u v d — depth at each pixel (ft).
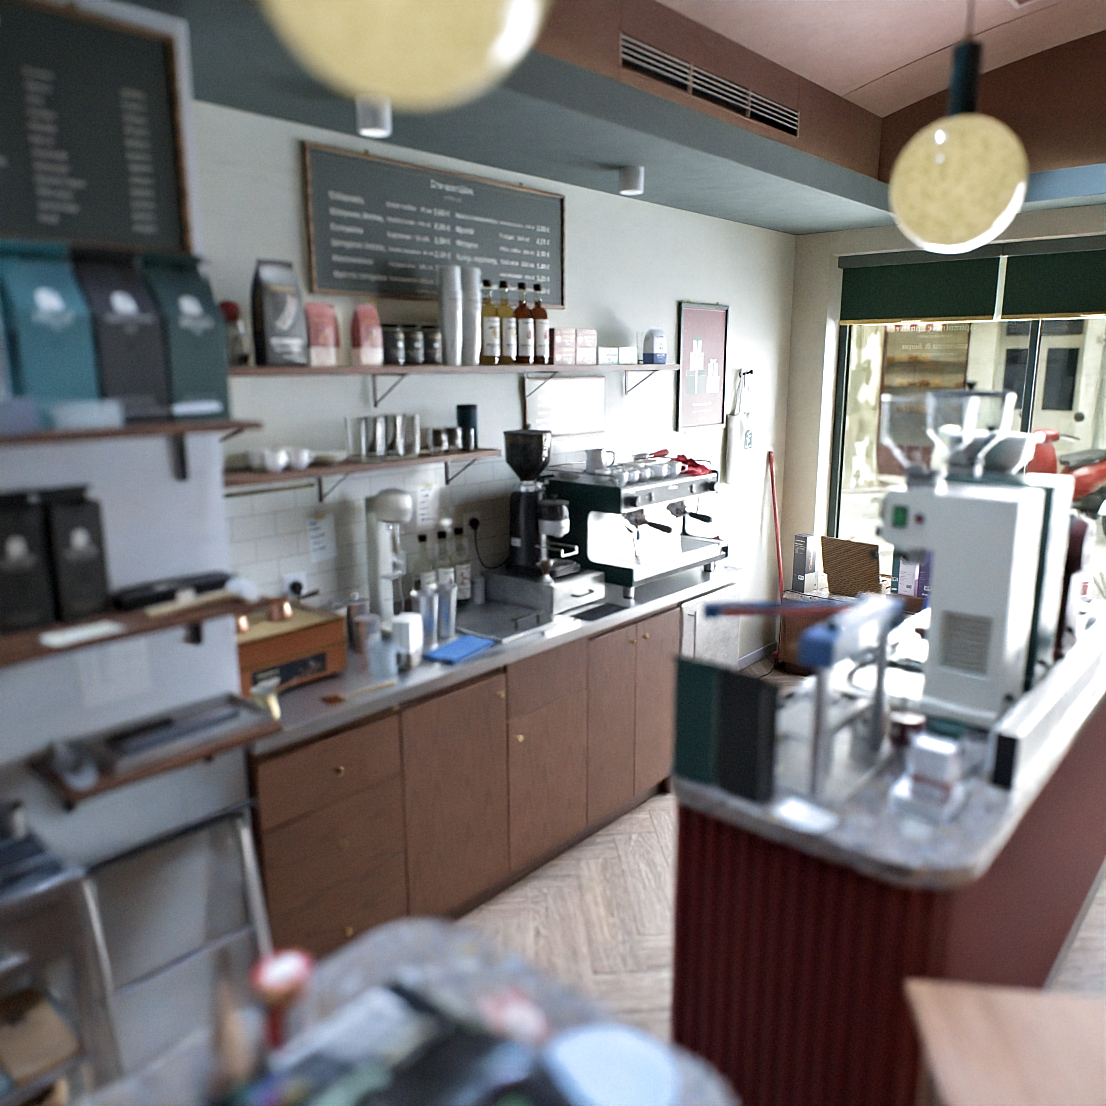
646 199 13.105
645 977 8.769
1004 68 13.772
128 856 6.251
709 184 12.010
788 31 11.465
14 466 5.780
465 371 10.035
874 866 5.216
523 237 11.416
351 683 8.471
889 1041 5.481
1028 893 7.011
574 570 11.185
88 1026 5.643
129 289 5.943
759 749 5.698
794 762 6.340
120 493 6.312
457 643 9.543
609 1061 3.643
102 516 6.240
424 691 8.543
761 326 16.397
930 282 15.896
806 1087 5.914
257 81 7.544
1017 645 7.011
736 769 5.855
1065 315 14.580
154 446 6.450
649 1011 8.315
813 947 5.701
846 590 16.557
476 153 10.176
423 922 4.587
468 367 10.062
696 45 10.824
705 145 10.203
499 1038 2.822
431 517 10.861
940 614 7.038
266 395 9.018
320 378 9.468
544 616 10.495
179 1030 7.235
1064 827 7.903
